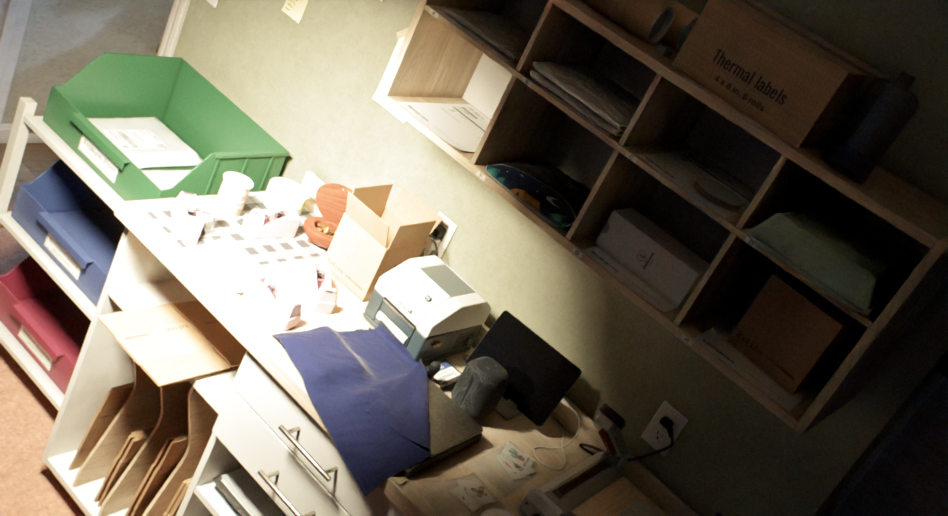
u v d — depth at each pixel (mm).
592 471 2280
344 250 2581
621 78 2333
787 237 1833
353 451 2096
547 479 2290
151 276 2685
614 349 2431
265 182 2957
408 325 2416
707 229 2252
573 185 2364
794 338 1953
